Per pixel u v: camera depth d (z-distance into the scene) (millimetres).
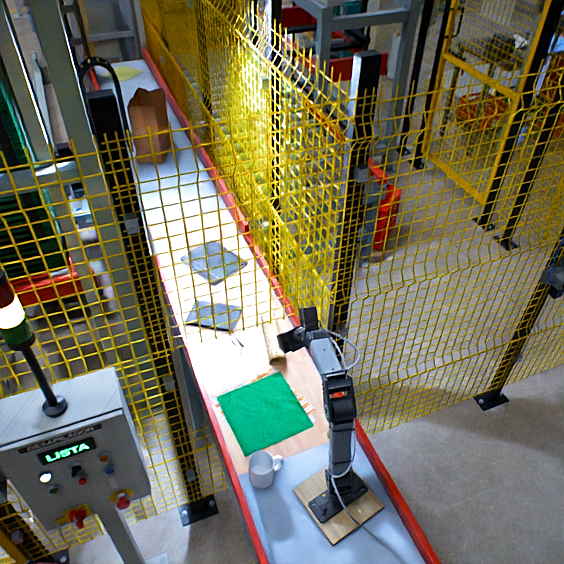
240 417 1881
